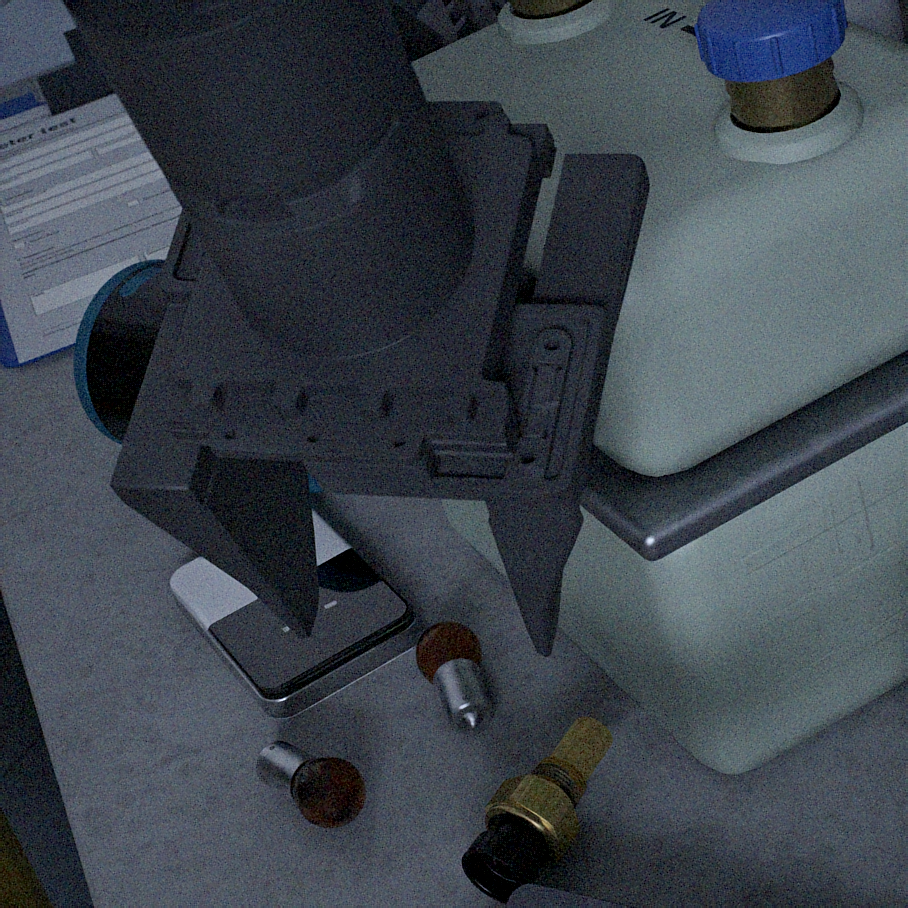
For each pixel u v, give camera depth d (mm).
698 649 625
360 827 690
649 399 580
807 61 568
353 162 428
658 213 576
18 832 1596
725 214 573
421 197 447
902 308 606
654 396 580
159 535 859
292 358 474
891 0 805
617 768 682
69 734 769
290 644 755
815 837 637
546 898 602
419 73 691
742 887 629
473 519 755
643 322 567
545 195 601
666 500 597
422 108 443
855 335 602
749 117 585
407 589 787
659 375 576
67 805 739
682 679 637
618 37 674
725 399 589
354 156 423
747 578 618
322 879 676
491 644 749
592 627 689
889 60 614
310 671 740
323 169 421
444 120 508
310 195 426
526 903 602
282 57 395
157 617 813
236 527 512
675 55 653
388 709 734
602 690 714
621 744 691
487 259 475
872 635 651
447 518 788
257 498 523
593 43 676
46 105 1247
